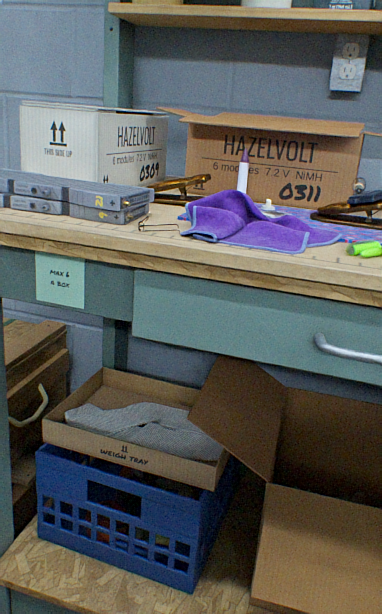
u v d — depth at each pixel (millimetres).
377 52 1101
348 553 794
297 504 825
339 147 899
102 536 1022
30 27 1299
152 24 1155
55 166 890
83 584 942
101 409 1102
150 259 637
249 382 1065
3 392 906
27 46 1316
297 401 1153
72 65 1299
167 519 905
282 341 628
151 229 682
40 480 984
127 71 1191
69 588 932
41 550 1005
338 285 580
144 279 657
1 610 966
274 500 833
